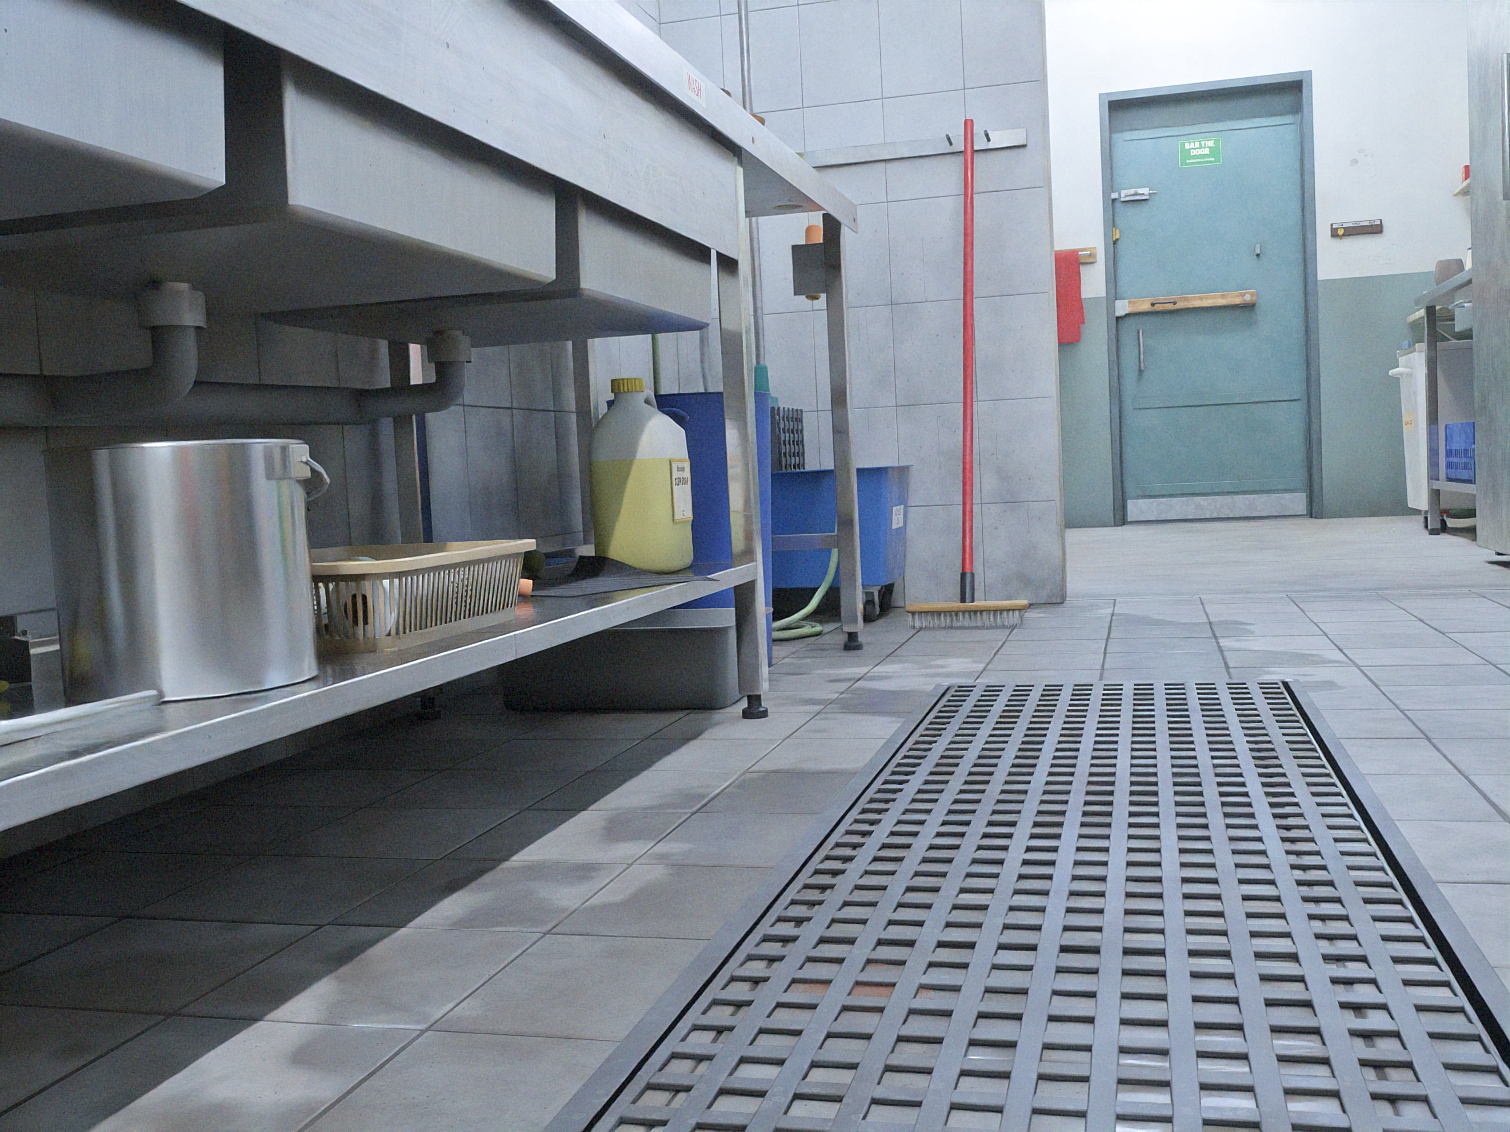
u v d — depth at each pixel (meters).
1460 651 2.394
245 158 1.043
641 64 1.587
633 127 1.627
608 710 2.233
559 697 2.245
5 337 1.499
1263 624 2.881
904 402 3.544
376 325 1.766
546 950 1.111
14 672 1.064
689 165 1.827
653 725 2.083
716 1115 0.799
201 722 0.850
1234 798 1.456
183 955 1.144
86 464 0.931
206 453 0.940
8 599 1.492
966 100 3.451
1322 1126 0.752
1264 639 2.669
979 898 1.169
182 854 1.470
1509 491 3.669
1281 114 6.664
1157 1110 0.777
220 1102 0.862
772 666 2.638
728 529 2.523
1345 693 2.053
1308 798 1.439
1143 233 6.864
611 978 1.041
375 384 2.225
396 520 2.274
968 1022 0.912
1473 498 5.253
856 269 3.549
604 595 1.609
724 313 2.052
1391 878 1.164
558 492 2.907
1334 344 6.579
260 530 0.968
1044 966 1.005
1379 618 2.886
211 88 0.942
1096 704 2.036
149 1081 0.897
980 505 3.516
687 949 1.097
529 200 1.431
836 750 1.830
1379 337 6.528
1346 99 6.487
